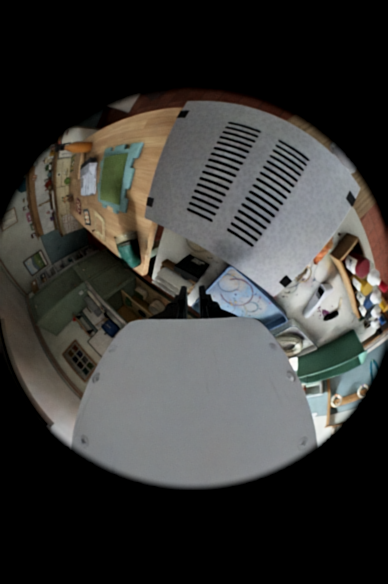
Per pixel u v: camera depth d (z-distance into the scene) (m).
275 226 0.091
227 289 0.375
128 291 1.920
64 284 1.083
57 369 0.633
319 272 0.191
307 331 0.305
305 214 0.064
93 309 1.327
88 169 0.187
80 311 1.470
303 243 0.083
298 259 0.096
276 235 0.096
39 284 0.952
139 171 0.211
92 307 1.334
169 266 0.387
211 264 0.350
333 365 0.162
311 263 0.195
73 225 1.109
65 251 1.528
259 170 0.061
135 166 0.199
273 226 0.092
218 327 0.059
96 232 0.486
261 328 0.055
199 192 0.108
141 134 0.109
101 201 0.321
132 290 2.051
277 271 0.118
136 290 1.910
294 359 0.437
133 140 0.125
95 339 1.364
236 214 0.103
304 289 0.242
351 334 0.144
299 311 0.286
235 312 0.420
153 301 1.974
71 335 1.137
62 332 1.048
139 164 0.193
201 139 0.054
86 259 1.541
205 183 0.093
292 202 0.065
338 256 0.117
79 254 1.905
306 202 0.056
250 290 0.336
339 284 0.158
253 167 0.061
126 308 1.981
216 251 0.142
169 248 0.380
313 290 0.225
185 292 0.122
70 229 1.091
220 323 0.063
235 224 0.117
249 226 0.111
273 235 0.098
